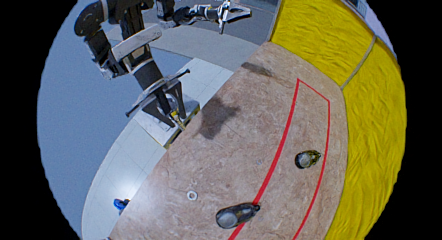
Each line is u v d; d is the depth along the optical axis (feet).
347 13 0.824
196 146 1.300
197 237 0.824
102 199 2.316
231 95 1.670
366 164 0.780
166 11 1.182
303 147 1.379
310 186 1.126
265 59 2.216
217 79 5.266
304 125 1.544
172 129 2.359
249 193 1.098
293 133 1.467
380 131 0.659
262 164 1.255
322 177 1.176
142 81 0.702
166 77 0.838
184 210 0.962
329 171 1.213
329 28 1.508
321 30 1.685
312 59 2.402
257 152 1.319
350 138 1.437
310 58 2.412
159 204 0.953
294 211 0.983
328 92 2.026
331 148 1.390
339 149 1.387
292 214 0.966
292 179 1.177
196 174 1.158
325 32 1.656
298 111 1.654
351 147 1.307
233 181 1.153
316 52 2.193
